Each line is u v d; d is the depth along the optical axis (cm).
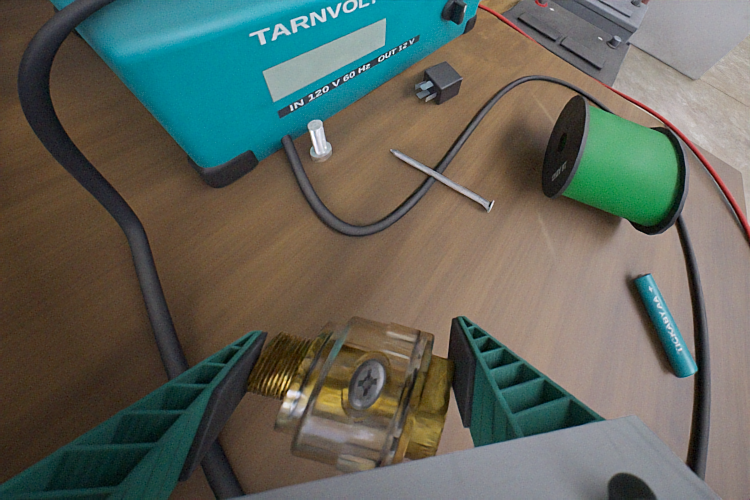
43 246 14.5
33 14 22.7
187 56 12.3
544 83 34.3
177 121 13.6
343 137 22.8
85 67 21.0
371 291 16.8
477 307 17.7
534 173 25.4
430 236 19.7
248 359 8.4
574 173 19.4
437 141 24.9
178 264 15.4
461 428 14.2
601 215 24.4
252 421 12.7
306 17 16.0
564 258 21.1
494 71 33.3
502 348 9.4
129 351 13.1
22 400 11.6
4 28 21.3
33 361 12.2
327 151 21.0
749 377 19.2
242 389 8.5
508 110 29.7
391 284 17.3
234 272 15.8
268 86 16.5
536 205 23.4
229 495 11.1
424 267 18.4
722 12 182.1
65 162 12.1
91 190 13.3
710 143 165.6
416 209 20.6
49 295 13.5
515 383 8.4
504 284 19.0
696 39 196.9
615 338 18.6
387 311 16.4
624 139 21.1
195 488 11.3
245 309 15.0
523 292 18.9
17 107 18.2
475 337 10.6
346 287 16.7
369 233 18.5
